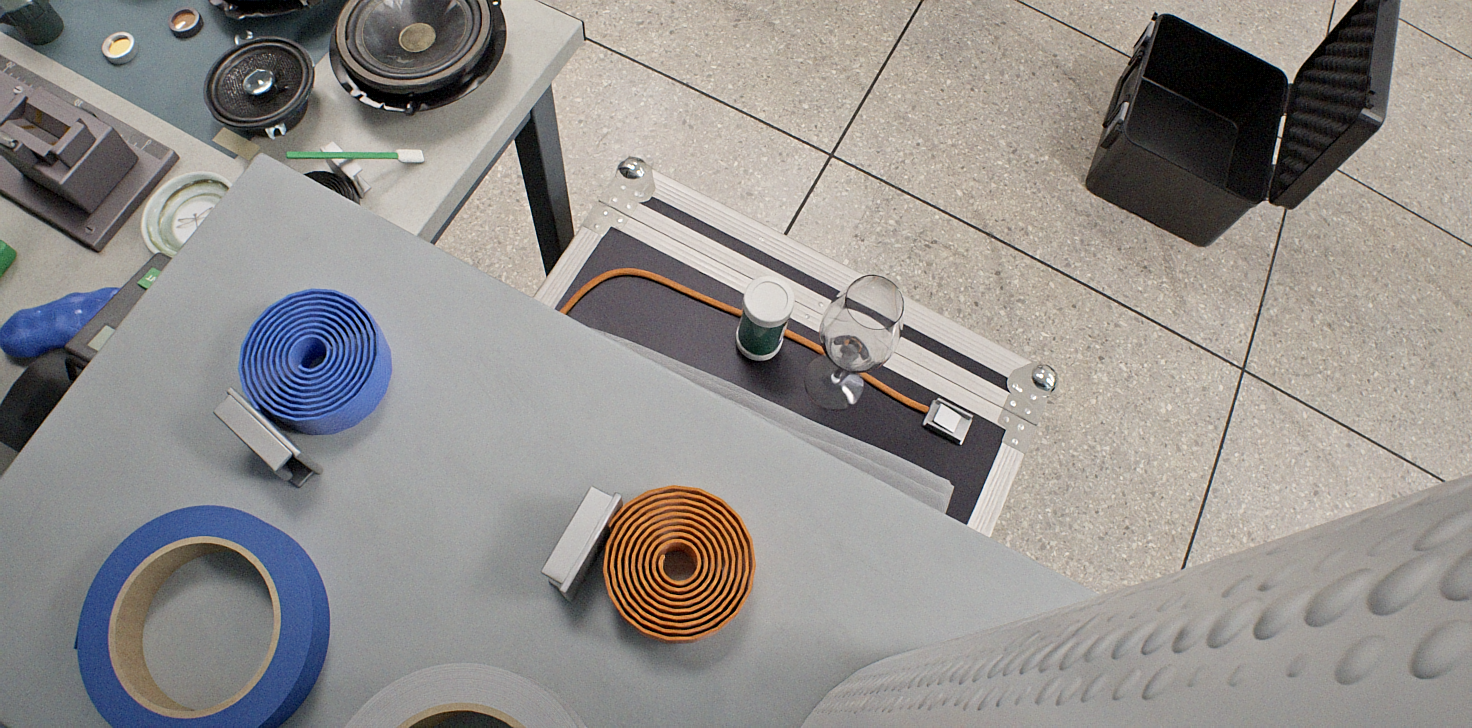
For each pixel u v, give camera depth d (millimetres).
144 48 900
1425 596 87
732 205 1931
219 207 499
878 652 450
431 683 379
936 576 466
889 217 1960
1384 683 83
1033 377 1127
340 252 496
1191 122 2144
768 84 2053
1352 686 88
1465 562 86
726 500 470
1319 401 1913
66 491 434
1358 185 2147
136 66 891
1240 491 1817
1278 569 129
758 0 2141
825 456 483
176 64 896
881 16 2161
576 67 2019
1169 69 2120
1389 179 2167
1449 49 2375
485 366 482
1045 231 1989
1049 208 2012
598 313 1104
